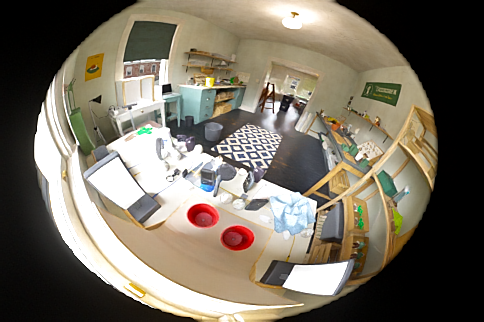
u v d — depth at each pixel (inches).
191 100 84.06
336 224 28.11
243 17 36.89
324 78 87.54
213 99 93.69
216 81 109.67
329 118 93.14
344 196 34.13
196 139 80.50
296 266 7.75
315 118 113.89
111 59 22.19
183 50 58.60
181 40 49.11
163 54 49.10
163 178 20.94
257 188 23.78
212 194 20.78
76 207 3.90
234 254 12.11
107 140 50.05
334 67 73.00
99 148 18.37
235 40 89.25
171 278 2.29
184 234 13.38
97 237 3.34
